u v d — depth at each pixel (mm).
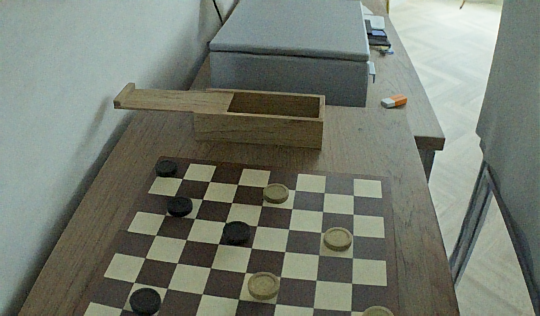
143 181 563
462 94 2750
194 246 462
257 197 528
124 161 599
